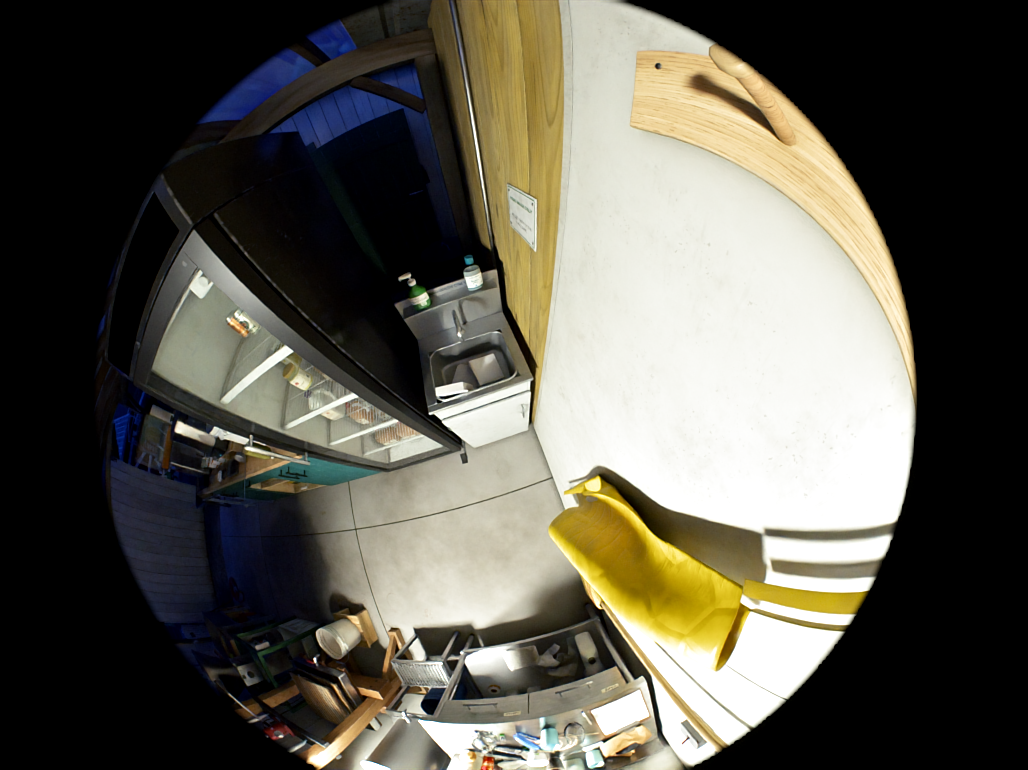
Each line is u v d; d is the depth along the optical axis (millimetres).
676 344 200
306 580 1187
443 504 1491
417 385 1037
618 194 173
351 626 892
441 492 1529
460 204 1030
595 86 75
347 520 1459
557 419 866
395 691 551
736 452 144
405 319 784
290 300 297
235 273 152
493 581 1233
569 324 469
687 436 218
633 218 176
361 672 782
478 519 1431
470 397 854
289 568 1221
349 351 509
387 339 807
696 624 103
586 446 619
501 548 1332
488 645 1001
